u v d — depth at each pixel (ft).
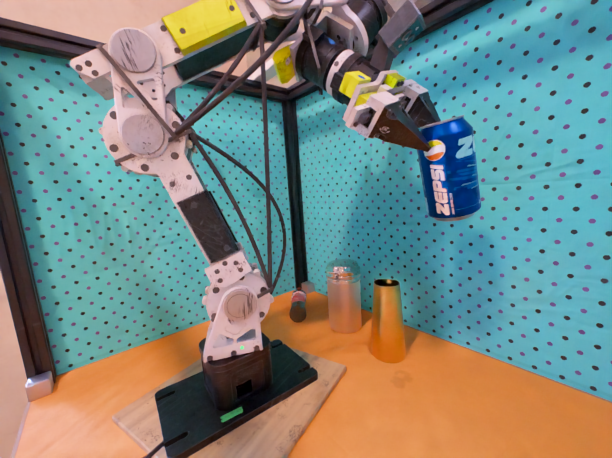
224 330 1.113
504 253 1.338
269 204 1.100
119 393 1.362
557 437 0.984
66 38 1.403
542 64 1.135
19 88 1.374
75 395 1.370
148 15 4.073
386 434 1.038
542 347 1.276
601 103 1.026
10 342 3.324
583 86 1.055
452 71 1.398
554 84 1.116
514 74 1.209
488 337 1.451
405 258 1.770
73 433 1.141
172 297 1.921
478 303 1.465
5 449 3.359
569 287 1.171
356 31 1.141
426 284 1.682
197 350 1.700
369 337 1.717
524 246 1.272
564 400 1.142
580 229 1.119
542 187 1.191
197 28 0.956
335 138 2.090
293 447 1.010
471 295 1.486
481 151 1.350
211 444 1.010
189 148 1.085
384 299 1.426
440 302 1.629
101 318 1.662
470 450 0.956
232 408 1.132
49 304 1.504
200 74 1.157
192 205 1.024
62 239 1.519
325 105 2.121
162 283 1.871
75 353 1.593
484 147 1.337
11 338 3.327
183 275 1.959
